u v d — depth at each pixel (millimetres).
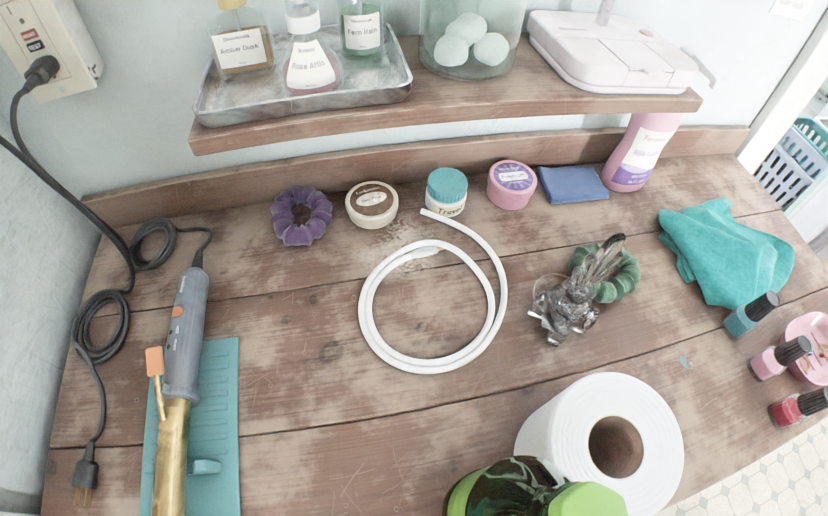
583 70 290
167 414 295
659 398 254
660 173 544
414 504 295
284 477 305
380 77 300
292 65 260
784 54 430
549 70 324
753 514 891
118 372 352
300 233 436
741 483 954
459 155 490
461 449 323
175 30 305
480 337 379
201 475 298
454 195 449
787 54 430
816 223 1151
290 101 260
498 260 434
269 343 379
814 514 854
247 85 296
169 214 469
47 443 317
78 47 265
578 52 292
